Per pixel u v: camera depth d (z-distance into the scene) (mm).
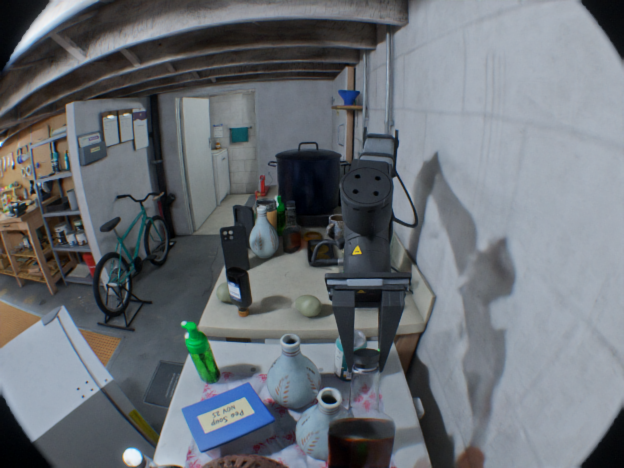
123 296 2072
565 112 227
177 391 515
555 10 167
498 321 399
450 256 599
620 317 148
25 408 286
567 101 218
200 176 3443
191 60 1449
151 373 1401
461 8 397
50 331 570
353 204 295
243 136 4265
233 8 655
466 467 377
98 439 420
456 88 506
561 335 245
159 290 2206
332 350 664
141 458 218
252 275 919
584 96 185
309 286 868
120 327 1699
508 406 321
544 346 275
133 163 2376
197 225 3381
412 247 850
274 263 992
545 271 294
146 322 1820
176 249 2909
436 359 631
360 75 1518
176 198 3053
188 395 509
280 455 402
